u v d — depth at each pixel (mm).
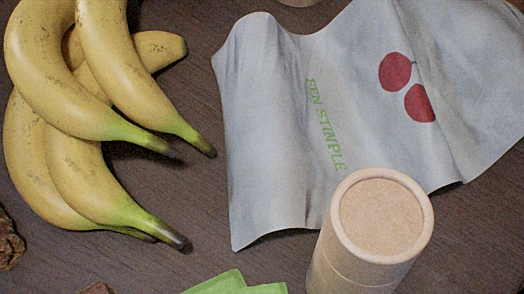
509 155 555
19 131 510
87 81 516
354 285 421
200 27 590
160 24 590
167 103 508
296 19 597
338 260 407
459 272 517
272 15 598
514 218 535
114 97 498
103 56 495
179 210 527
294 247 519
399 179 403
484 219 534
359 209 399
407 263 392
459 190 542
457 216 534
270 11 599
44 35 498
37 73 475
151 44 550
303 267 514
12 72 485
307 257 517
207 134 552
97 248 513
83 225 501
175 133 520
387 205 401
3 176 532
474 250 524
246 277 509
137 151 544
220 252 515
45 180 500
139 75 498
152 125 505
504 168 551
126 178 535
